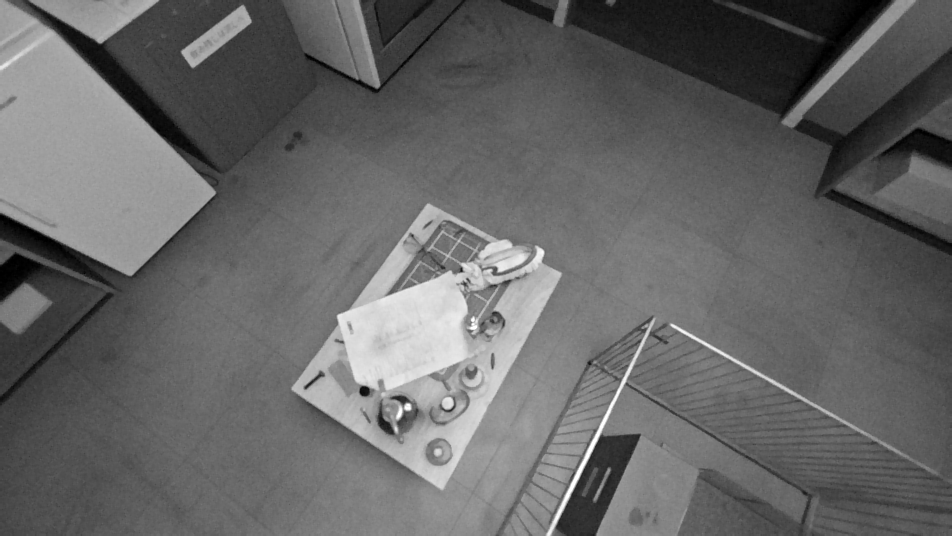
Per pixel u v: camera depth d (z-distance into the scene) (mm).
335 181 1949
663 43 2305
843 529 1437
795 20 2383
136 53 1405
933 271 1804
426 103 2130
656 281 1775
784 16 2394
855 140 1856
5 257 1324
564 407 1580
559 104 2135
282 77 1955
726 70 2233
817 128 2023
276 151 2010
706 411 1579
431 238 1105
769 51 2289
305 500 1456
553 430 1549
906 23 1558
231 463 1497
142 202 1597
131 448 1513
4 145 1173
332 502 1454
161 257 1796
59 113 1242
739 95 2168
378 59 1950
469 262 1080
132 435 1529
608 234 1857
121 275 1764
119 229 1573
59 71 1194
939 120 1491
